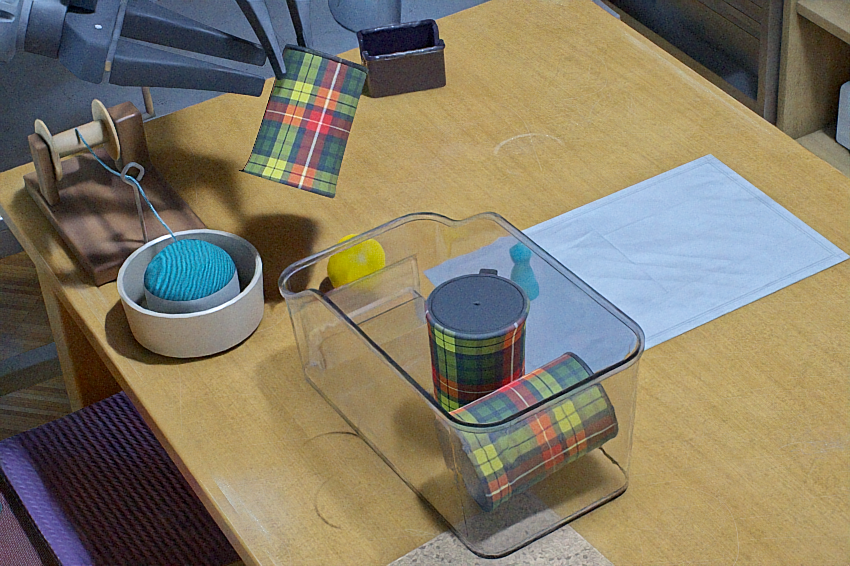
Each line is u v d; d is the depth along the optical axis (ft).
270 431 5.004
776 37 9.211
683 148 5.971
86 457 6.060
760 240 5.534
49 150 5.753
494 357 4.683
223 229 5.790
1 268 9.839
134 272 5.412
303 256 5.643
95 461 6.039
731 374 5.056
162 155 6.164
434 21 6.421
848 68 9.514
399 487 4.789
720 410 4.940
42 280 6.291
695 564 4.497
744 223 5.609
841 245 5.491
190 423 5.054
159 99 7.196
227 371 5.223
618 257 5.517
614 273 5.455
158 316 5.159
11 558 5.838
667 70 6.368
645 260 5.495
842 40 9.376
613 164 5.926
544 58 6.494
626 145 6.009
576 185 5.845
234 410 5.085
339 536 4.661
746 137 5.996
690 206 5.701
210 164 6.098
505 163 5.976
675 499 4.682
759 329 5.203
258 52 5.305
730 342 5.166
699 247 5.527
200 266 5.228
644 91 6.269
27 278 9.748
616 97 6.251
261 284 5.326
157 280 5.242
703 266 5.451
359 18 7.458
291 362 5.235
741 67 9.827
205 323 5.175
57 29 5.048
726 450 4.814
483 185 5.883
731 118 6.094
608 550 4.555
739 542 4.545
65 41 5.047
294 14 5.231
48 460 6.064
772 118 9.515
